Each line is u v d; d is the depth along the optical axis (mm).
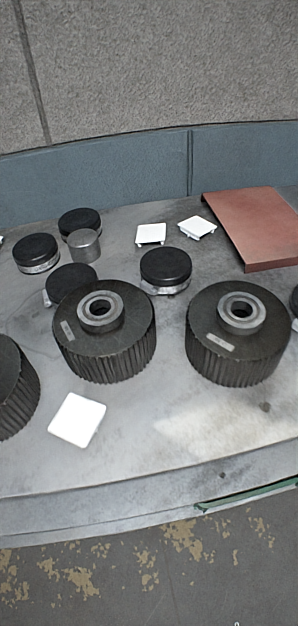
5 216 585
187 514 861
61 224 533
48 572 868
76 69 422
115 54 417
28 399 329
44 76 420
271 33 421
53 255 497
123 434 327
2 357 327
